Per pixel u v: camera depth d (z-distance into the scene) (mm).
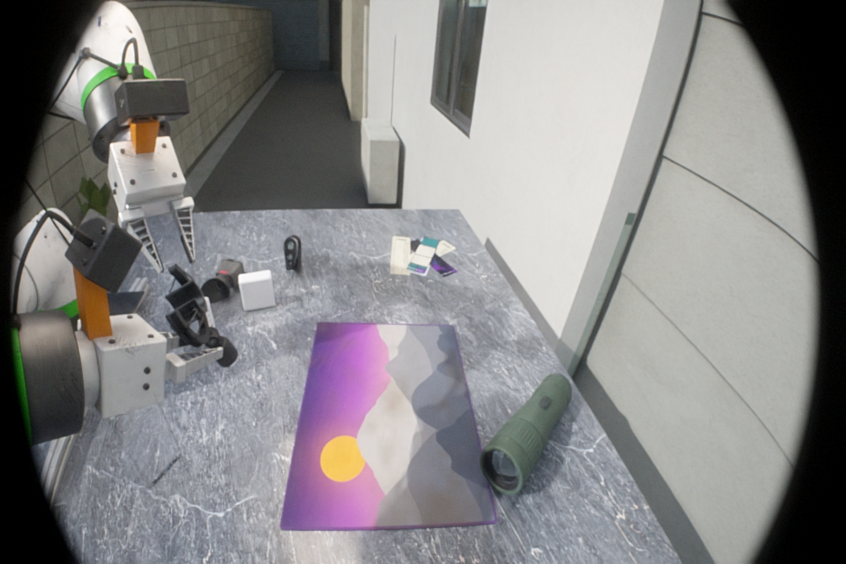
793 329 597
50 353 238
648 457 1018
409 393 760
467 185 1899
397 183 3846
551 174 1169
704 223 802
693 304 846
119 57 368
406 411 725
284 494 578
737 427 736
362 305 973
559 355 1220
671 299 912
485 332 938
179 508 533
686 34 728
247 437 647
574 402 787
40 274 561
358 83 6215
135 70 320
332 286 1025
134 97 311
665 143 885
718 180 747
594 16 902
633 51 790
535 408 657
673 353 920
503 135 1478
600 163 943
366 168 3536
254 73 8131
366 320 928
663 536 568
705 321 814
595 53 918
